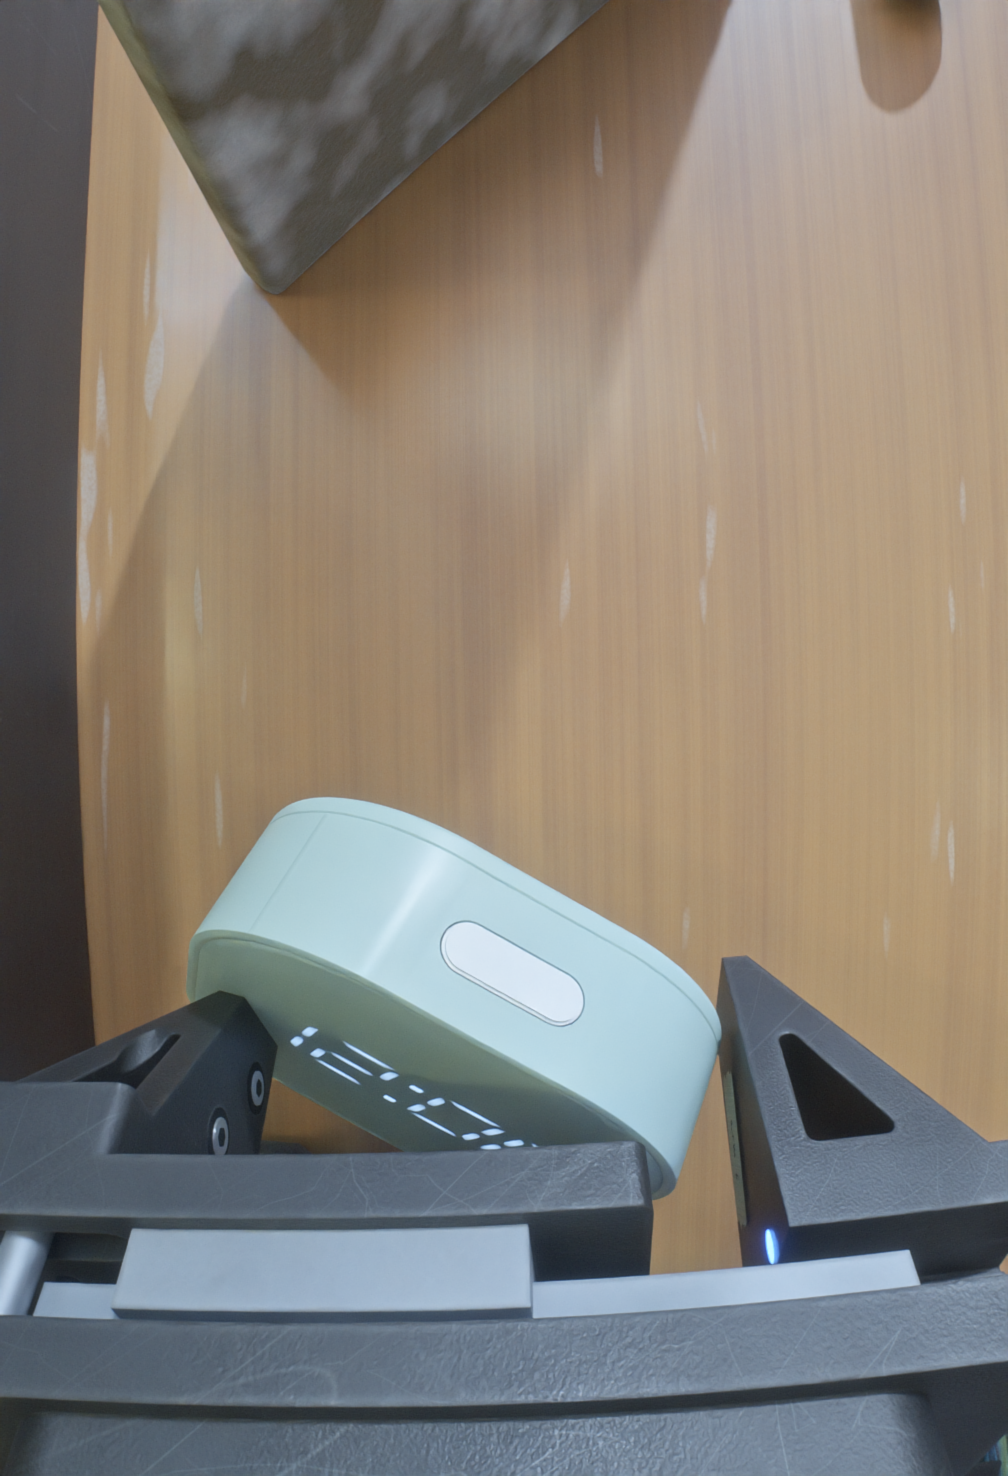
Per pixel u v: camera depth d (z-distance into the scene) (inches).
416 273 7.23
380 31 5.33
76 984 6.99
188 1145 4.31
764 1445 2.60
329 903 4.53
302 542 7.26
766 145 7.25
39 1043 6.30
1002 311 7.32
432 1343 2.84
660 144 7.24
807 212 7.27
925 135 7.27
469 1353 2.80
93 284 7.18
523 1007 4.44
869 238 7.28
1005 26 7.26
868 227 7.28
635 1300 3.18
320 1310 3.04
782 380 7.30
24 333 6.16
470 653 7.31
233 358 7.22
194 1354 2.84
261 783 7.30
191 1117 4.39
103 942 7.31
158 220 7.18
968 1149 4.17
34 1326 2.93
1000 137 7.28
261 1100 5.43
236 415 7.23
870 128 7.26
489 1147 5.70
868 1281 3.14
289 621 7.28
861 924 7.42
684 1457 2.60
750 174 7.25
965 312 7.31
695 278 7.27
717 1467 2.57
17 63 5.80
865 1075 4.62
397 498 7.27
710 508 7.32
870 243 7.29
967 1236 4.13
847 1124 4.75
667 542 7.32
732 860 7.38
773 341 7.29
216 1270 3.18
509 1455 2.65
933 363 7.32
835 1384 2.64
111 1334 2.90
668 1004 4.78
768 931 7.40
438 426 7.26
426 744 7.32
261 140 5.36
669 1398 2.66
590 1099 4.32
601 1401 2.66
